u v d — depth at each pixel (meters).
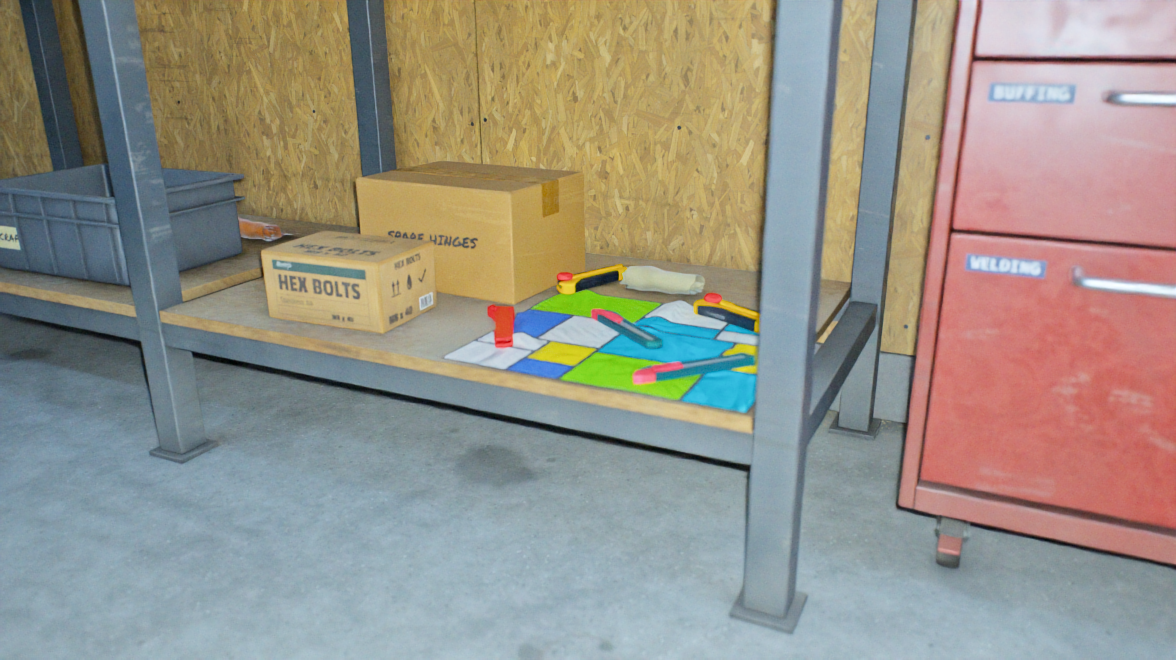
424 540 1.187
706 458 1.406
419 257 1.279
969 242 0.915
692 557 1.145
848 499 1.281
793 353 0.910
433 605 1.053
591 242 1.679
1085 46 0.820
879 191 1.350
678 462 1.393
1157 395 0.881
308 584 1.094
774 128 0.850
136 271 1.325
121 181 1.280
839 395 1.558
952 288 0.936
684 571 1.115
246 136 1.980
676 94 1.521
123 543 1.184
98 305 1.393
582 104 1.603
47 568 1.131
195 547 1.174
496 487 1.322
